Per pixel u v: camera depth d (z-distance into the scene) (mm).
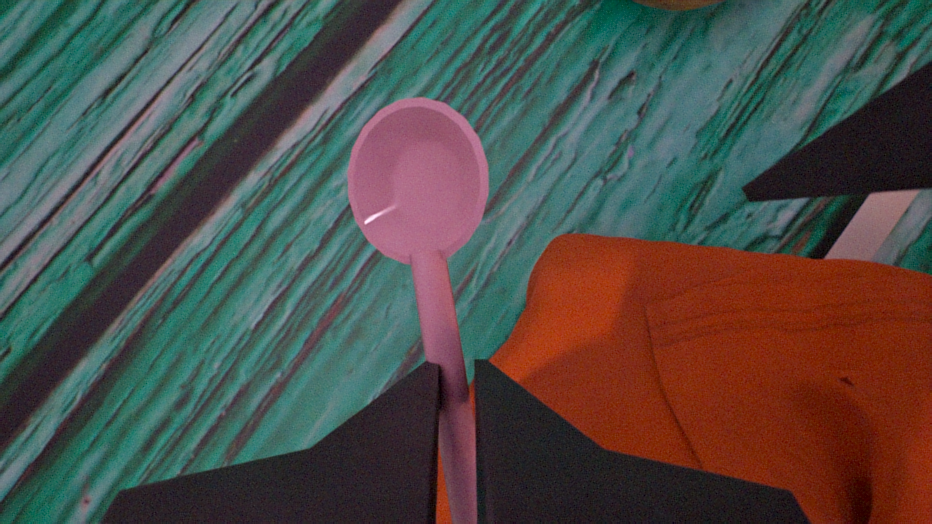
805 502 261
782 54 330
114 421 303
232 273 314
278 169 323
